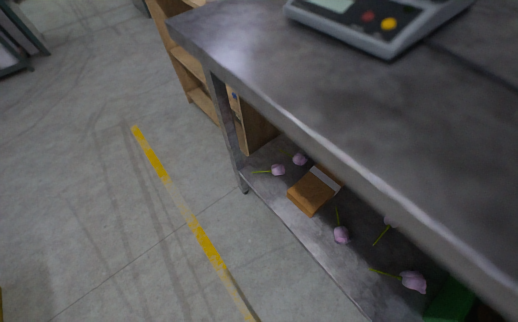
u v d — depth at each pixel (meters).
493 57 0.318
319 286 0.920
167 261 1.024
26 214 1.223
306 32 0.401
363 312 0.652
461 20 0.383
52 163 1.423
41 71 2.100
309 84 0.315
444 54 0.331
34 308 0.954
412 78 0.305
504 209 0.195
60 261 1.061
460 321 0.492
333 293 0.903
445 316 0.547
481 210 0.196
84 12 2.879
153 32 2.393
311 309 0.878
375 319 0.638
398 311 0.644
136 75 1.936
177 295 0.941
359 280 0.696
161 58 2.068
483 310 0.551
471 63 0.304
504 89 0.280
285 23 0.427
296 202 0.838
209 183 1.248
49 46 2.390
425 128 0.254
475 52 0.328
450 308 0.555
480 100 0.272
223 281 0.958
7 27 2.092
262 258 1.000
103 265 1.035
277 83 0.322
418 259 0.717
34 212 1.226
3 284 1.021
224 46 0.394
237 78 0.342
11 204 1.268
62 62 2.168
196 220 1.127
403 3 0.329
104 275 1.010
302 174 0.933
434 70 0.312
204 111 1.457
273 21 0.435
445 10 0.328
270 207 0.862
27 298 0.979
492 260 0.173
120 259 1.045
